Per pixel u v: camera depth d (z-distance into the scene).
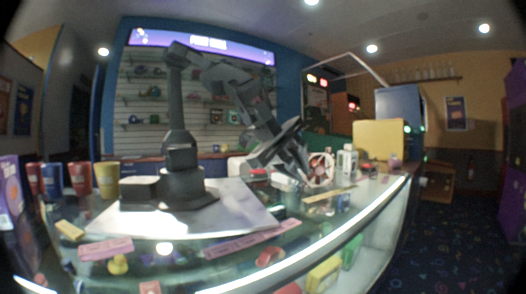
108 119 1.466
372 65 3.351
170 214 0.312
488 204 0.986
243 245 0.244
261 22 2.166
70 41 1.047
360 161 1.111
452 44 1.451
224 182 0.600
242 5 1.750
